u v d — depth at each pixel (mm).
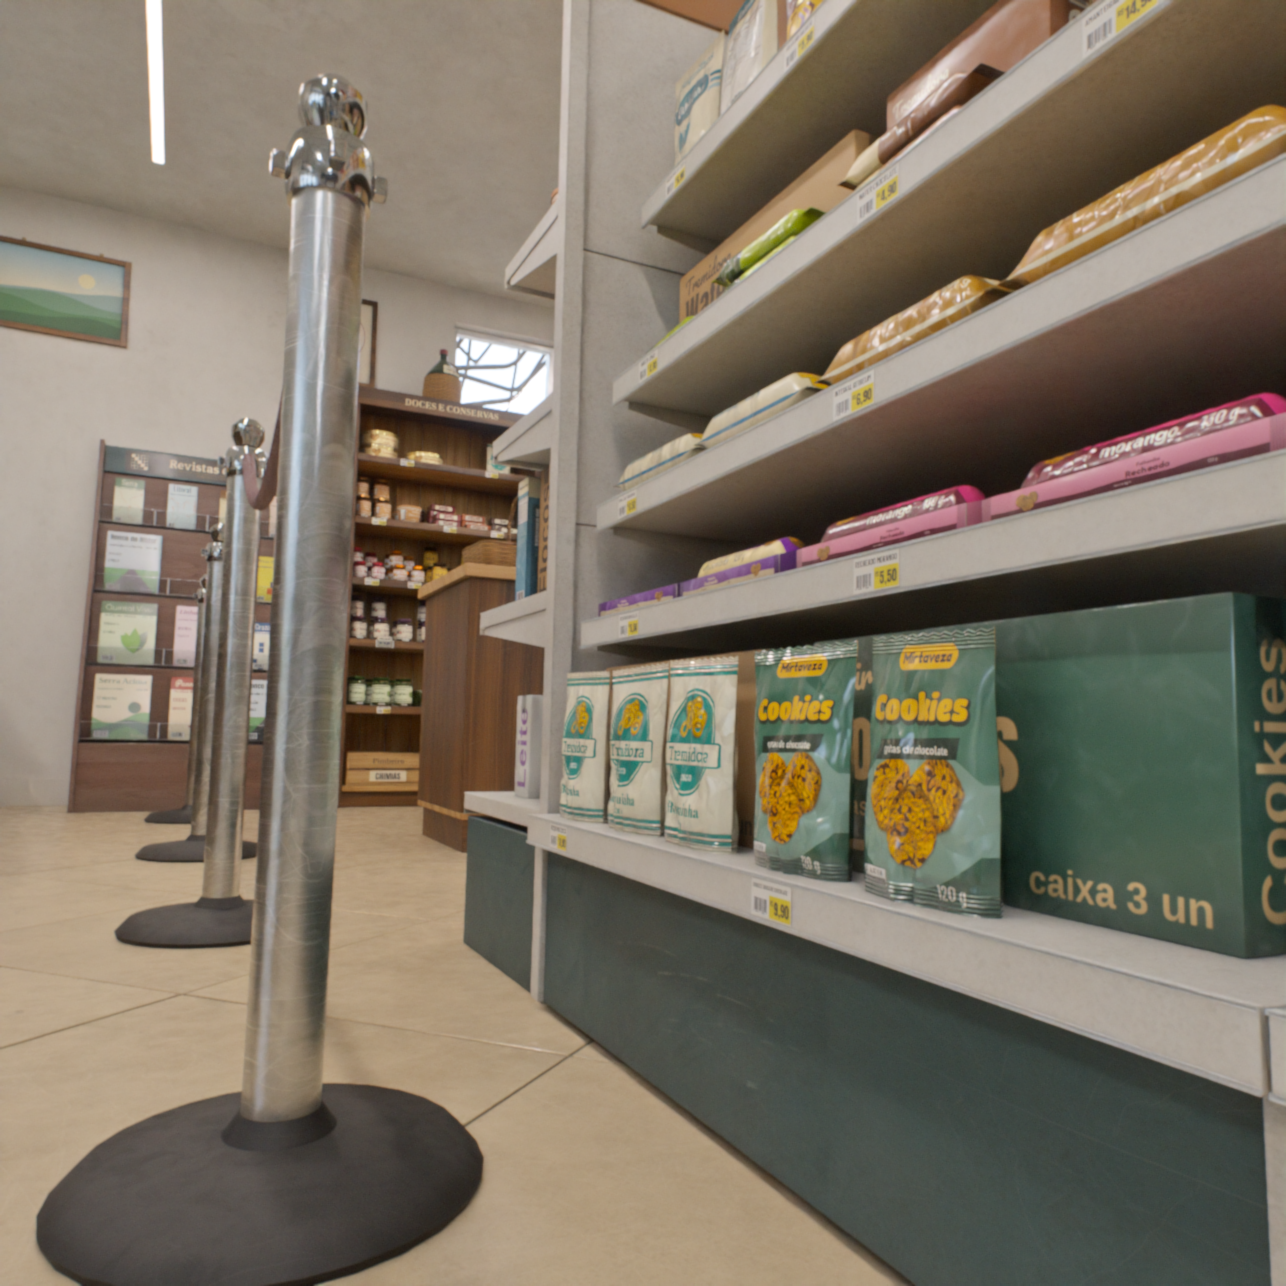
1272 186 551
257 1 3253
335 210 856
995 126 772
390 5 3251
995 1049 608
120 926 1724
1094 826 628
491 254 4908
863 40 1089
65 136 4032
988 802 647
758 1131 837
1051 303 685
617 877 1125
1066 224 703
